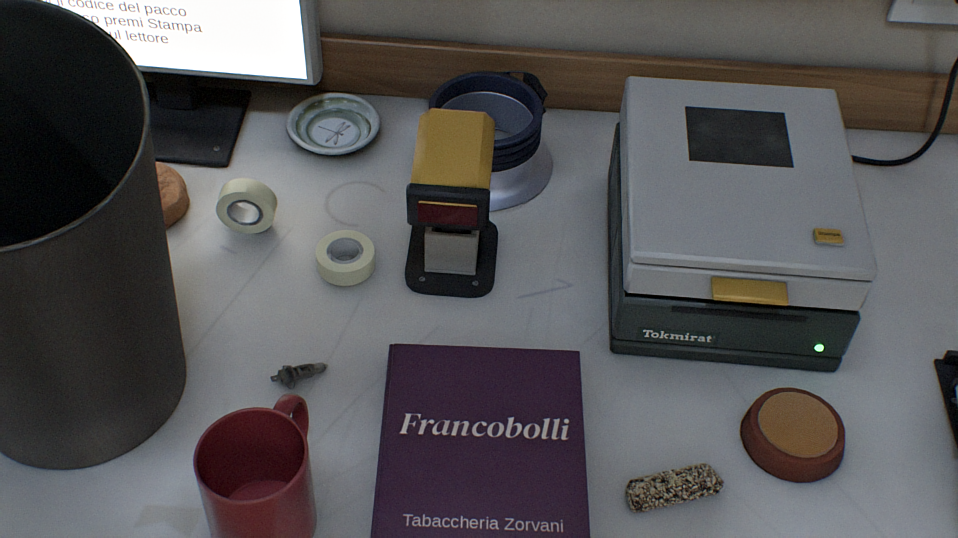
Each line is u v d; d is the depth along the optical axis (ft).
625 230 3.137
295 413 2.906
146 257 2.531
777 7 3.723
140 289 2.557
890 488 2.984
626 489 2.939
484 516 2.795
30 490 2.904
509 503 2.822
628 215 3.090
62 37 2.722
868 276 2.945
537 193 3.713
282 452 2.822
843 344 3.138
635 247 2.965
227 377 3.164
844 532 2.890
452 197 2.969
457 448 2.930
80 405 2.691
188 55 3.613
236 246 3.514
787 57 3.861
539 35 3.871
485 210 3.002
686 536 2.865
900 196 3.760
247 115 3.950
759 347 3.176
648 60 3.857
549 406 3.031
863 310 3.409
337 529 2.847
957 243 3.616
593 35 3.854
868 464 3.032
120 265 2.418
